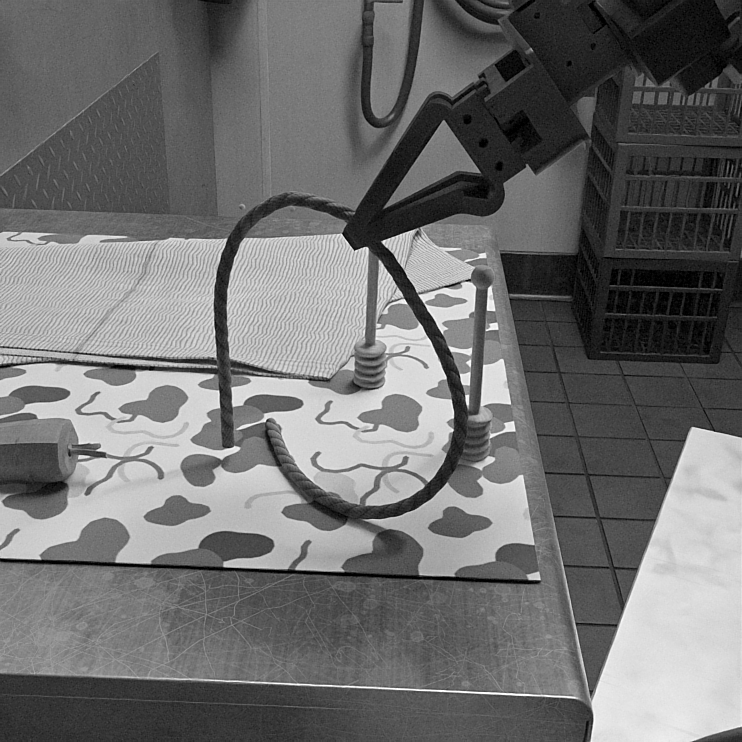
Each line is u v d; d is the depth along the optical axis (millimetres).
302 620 451
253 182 2889
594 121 2671
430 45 2703
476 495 537
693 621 740
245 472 552
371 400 627
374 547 495
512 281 2980
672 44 416
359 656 431
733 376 2583
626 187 2854
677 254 2510
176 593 465
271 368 650
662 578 783
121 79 1742
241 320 716
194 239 873
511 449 579
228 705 422
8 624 445
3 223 903
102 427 591
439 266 822
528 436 598
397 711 420
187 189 2507
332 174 2870
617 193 2443
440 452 574
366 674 422
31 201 1336
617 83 2394
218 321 522
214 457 564
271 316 722
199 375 651
